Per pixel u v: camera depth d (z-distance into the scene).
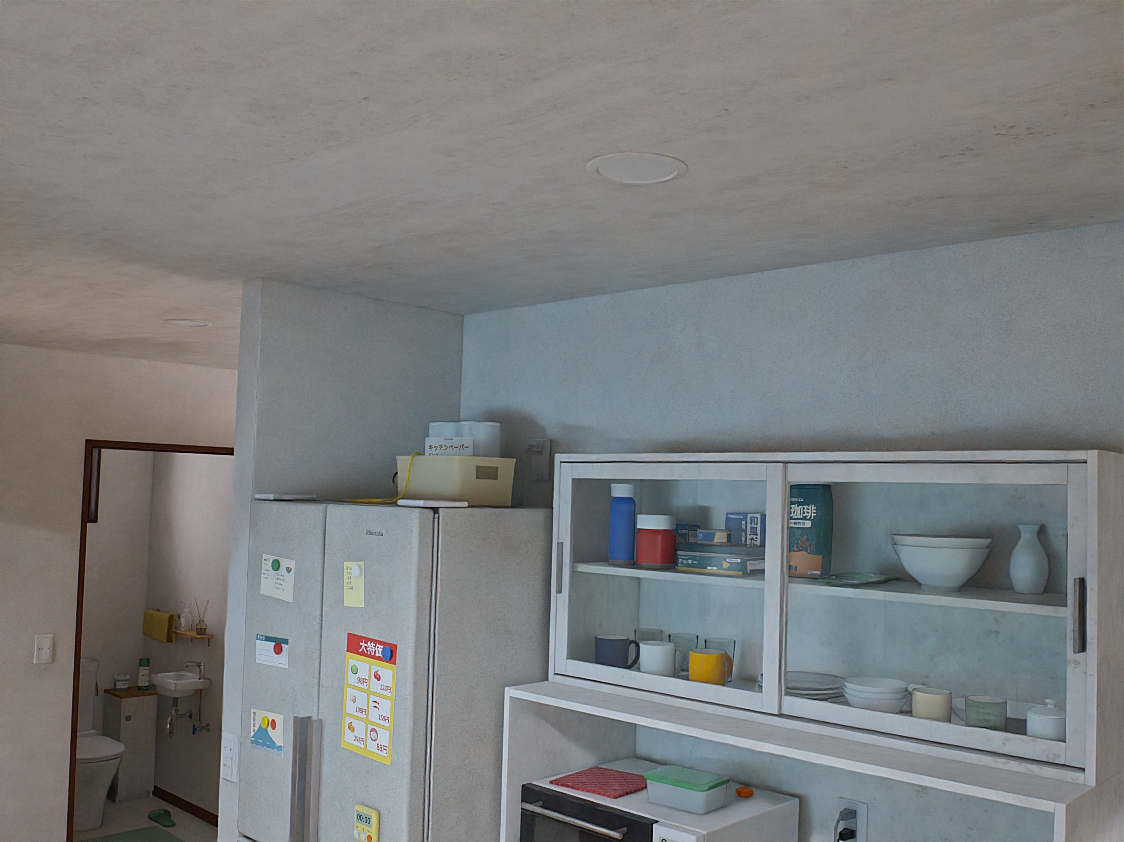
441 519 2.266
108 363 4.545
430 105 1.488
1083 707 1.660
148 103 1.503
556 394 2.955
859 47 1.251
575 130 1.574
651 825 2.077
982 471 1.801
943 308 2.191
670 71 1.343
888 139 1.567
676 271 2.538
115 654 6.230
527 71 1.357
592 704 2.187
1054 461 1.702
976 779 1.655
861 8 1.151
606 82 1.386
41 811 4.289
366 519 2.335
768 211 1.984
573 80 1.383
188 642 5.983
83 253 2.514
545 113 1.507
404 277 2.705
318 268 2.622
